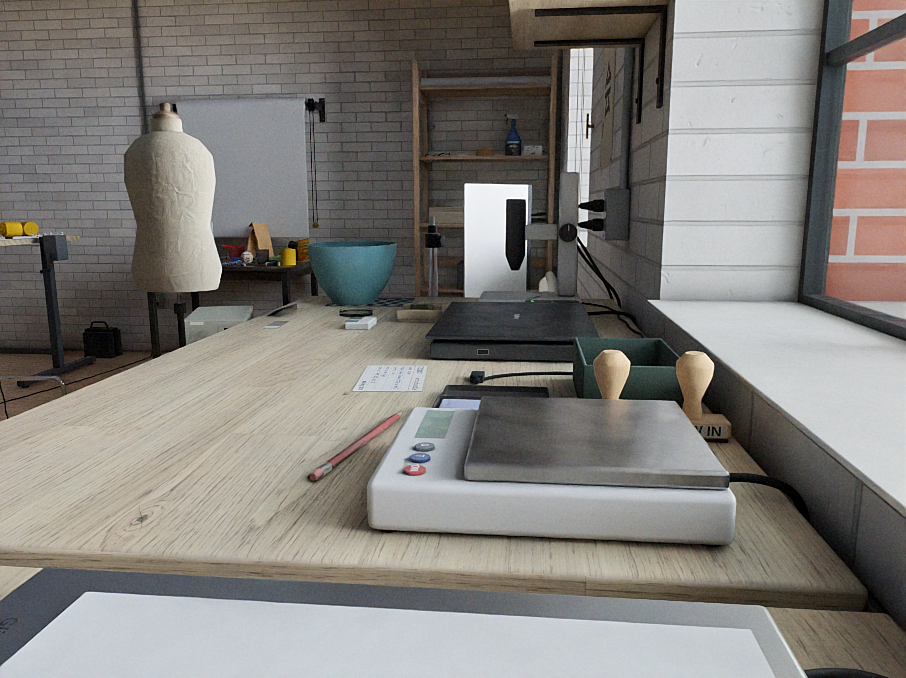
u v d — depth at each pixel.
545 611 0.325
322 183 5.132
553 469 0.426
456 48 4.864
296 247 4.713
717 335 0.805
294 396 0.762
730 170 1.061
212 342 1.065
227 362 0.928
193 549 0.423
